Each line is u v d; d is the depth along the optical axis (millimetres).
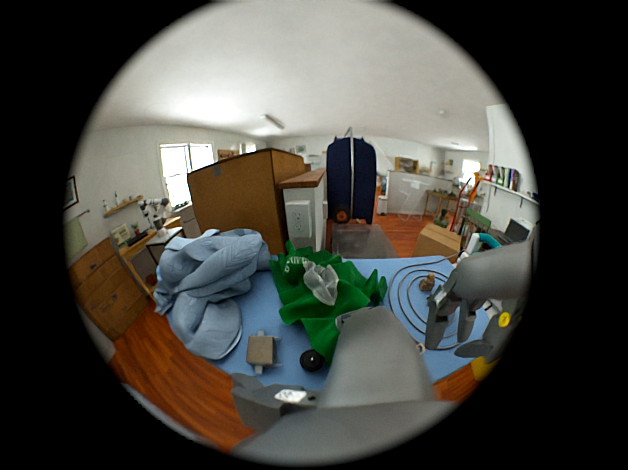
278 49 500
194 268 240
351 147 1110
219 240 273
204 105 1101
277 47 473
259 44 401
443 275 232
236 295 282
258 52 497
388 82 828
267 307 255
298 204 390
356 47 424
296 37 371
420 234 1078
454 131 1251
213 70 545
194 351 117
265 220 506
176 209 1501
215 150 2323
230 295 260
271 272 359
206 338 140
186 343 128
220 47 305
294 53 573
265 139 4199
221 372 489
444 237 927
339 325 126
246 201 487
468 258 53
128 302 536
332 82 1083
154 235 982
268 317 232
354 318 66
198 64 380
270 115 2137
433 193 2165
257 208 490
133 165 737
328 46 469
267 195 460
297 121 2694
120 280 522
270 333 199
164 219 1235
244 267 257
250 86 1032
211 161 2317
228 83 843
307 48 509
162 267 185
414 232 2042
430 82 476
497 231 414
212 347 137
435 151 3208
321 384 109
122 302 453
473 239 197
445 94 500
